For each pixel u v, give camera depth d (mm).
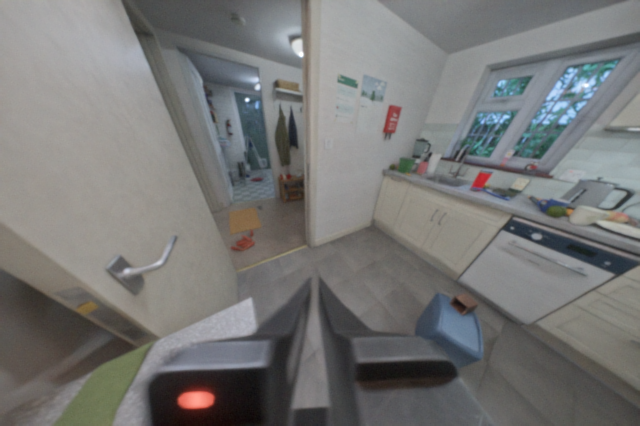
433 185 1377
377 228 2234
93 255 260
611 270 771
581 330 904
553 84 1172
